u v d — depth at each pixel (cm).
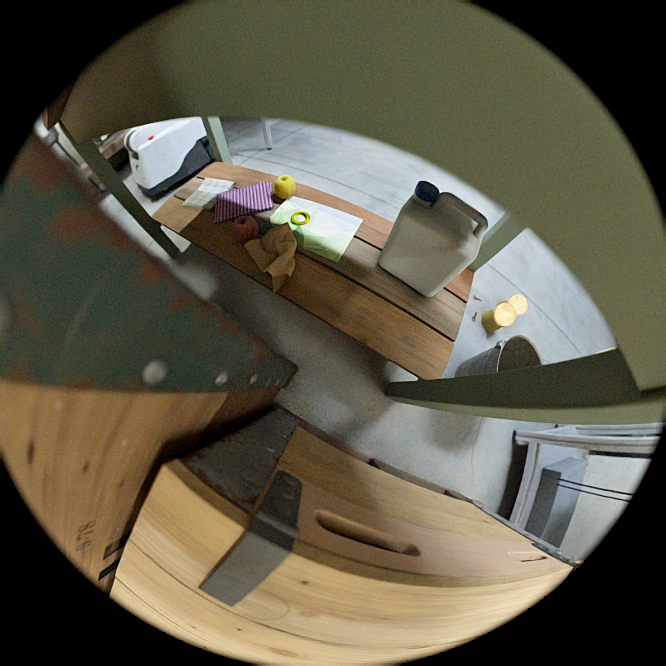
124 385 7.9
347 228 59.2
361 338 49.2
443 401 32.0
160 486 9.8
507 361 58.4
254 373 27.5
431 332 50.3
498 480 54.3
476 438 61.0
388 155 111.8
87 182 98.0
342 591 7.5
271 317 73.3
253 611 5.8
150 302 7.9
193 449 21.5
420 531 18.4
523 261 90.0
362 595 7.3
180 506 9.5
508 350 55.9
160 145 68.3
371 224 60.4
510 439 60.0
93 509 5.5
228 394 24.4
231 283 77.0
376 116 5.2
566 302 84.0
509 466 56.0
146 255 6.7
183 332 11.3
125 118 8.4
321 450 40.0
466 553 13.1
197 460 13.8
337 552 10.8
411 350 48.7
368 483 32.5
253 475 16.6
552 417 12.2
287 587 7.5
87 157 23.0
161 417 12.6
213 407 21.8
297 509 14.9
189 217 60.4
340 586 7.7
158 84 5.1
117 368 7.1
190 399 16.0
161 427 13.0
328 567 8.6
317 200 63.1
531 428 60.9
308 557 9.1
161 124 63.4
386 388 67.1
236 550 8.4
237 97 6.0
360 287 53.3
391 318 51.0
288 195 60.6
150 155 68.8
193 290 11.1
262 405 49.2
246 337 20.8
